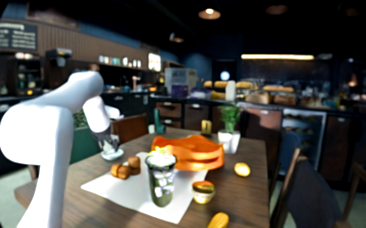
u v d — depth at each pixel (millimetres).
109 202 508
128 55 4908
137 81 5324
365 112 1718
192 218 462
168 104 2678
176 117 2651
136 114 4437
